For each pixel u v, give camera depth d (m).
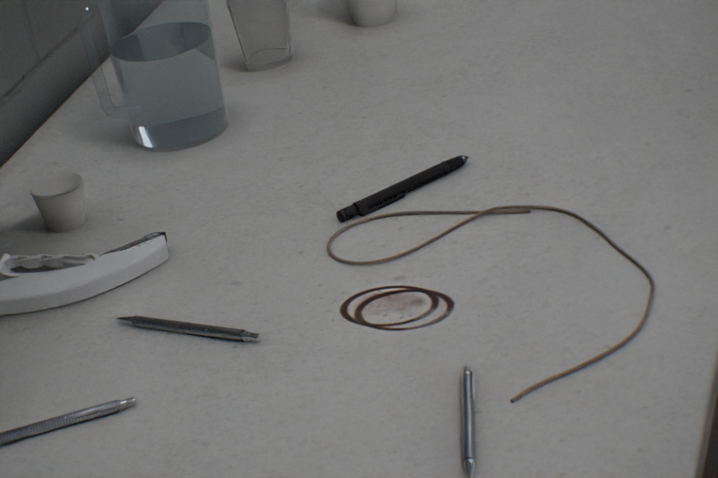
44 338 1.476
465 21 1.944
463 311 1.386
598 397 1.244
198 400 1.342
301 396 1.320
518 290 1.399
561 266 1.420
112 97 1.940
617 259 1.413
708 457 2.415
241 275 1.510
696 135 1.585
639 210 1.479
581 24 1.872
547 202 1.524
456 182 1.592
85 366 1.421
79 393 1.385
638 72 1.733
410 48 1.903
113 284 1.530
